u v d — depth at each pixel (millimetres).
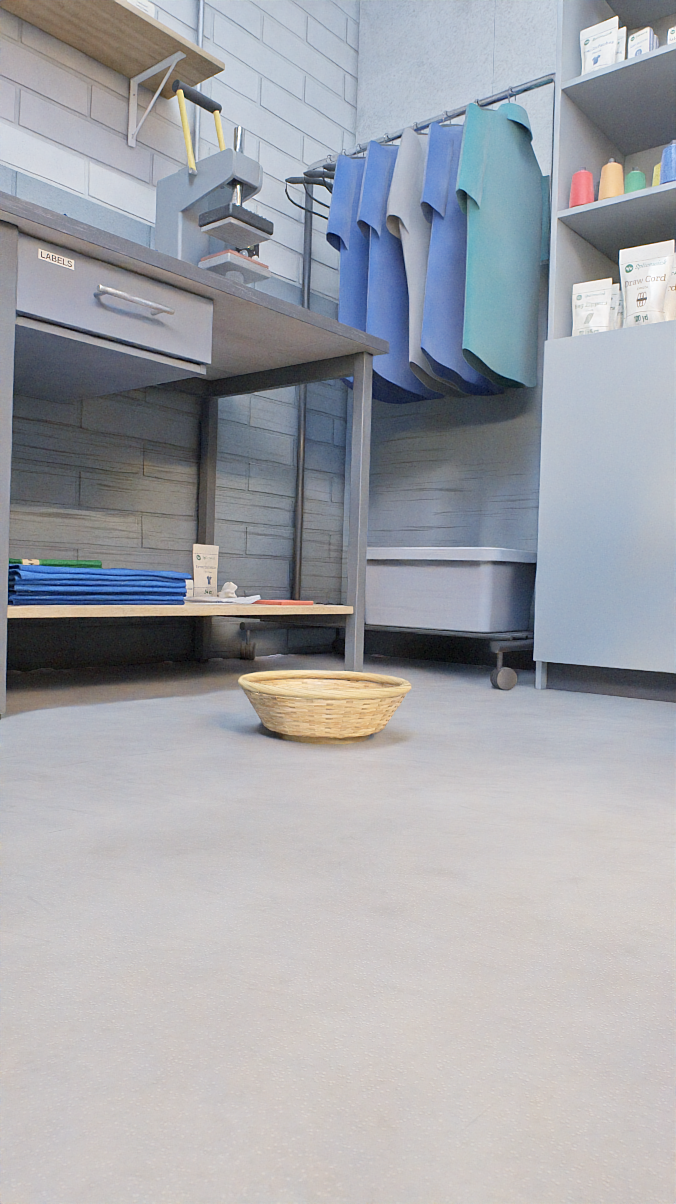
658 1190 352
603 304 2074
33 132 2098
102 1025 472
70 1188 343
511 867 765
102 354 1639
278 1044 459
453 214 2254
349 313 2446
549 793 1046
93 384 1902
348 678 1510
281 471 2822
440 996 519
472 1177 358
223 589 2326
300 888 696
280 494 2823
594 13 2220
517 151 2293
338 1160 366
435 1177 357
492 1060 449
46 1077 420
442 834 860
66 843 791
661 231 2147
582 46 2109
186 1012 490
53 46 2124
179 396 2484
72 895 663
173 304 1685
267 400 2763
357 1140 380
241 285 1758
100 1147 369
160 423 2434
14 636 2116
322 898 676
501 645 2070
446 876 736
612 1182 357
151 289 1642
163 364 1704
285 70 2759
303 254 2782
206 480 2505
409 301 2273
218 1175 354
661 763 1249
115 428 2319
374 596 2440
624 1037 476
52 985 516
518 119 2249
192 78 2289
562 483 2063
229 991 517
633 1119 401
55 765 1111
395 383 2424
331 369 2204
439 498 2815
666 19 2322
